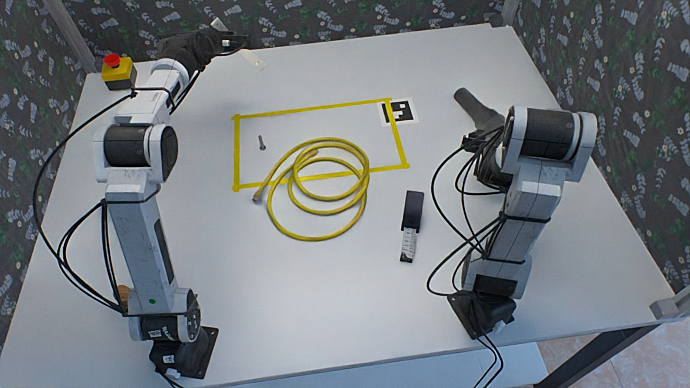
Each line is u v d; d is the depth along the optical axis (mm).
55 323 863
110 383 795
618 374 1596
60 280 916
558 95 1152
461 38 1329
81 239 971
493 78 1222
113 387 790
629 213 945
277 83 1244
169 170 630
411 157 1070
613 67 937
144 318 703
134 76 1265
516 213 581
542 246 919
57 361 821
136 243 629
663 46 803
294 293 880
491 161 757
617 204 971
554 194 545
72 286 907
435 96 1189
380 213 981
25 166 970
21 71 999
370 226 962
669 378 1582
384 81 1232
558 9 1105
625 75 905
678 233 823
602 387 1573
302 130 1136
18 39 1004
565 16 1080
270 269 912
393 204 993
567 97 1114
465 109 1130
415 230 936
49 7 1132
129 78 1228
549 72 1180
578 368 1131
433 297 864
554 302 849
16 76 980
